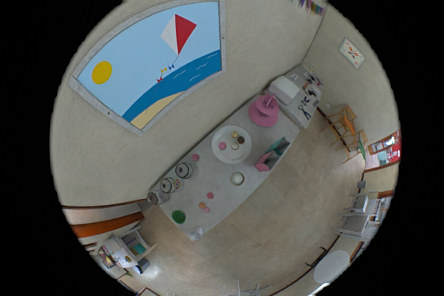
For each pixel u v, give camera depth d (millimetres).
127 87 183
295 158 1563
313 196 1338
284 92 885
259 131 900
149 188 748
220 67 405
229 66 452
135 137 343
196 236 581
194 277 815
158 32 124
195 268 936
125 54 108
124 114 230
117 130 245
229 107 838
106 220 482
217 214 702
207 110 640
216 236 1214
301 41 641
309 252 889
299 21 295
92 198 191
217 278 836
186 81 346
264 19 246
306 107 997
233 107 895
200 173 800
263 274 830
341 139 1625
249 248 1121
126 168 387
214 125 889
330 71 980
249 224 1273
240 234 1221
